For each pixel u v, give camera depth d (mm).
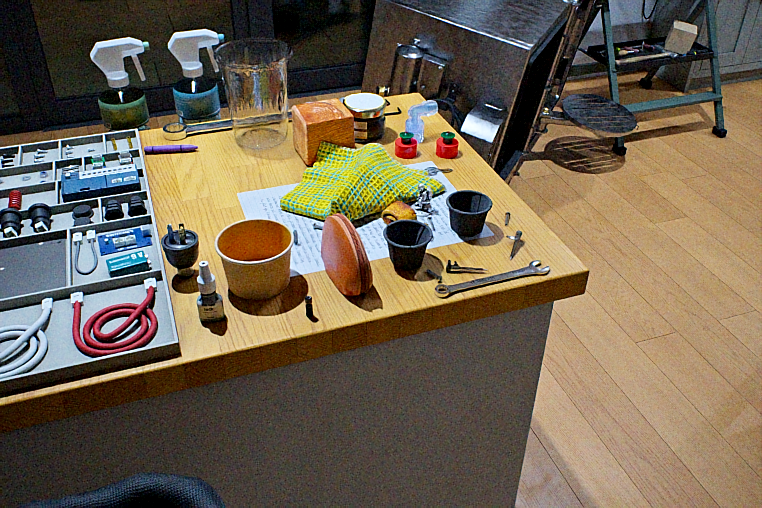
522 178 2893
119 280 844
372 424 944
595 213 2690
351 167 1052
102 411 778
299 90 3512
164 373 752
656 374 2022
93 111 3233
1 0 2857
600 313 2230
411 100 1288
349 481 995
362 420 933
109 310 807
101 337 769
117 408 783
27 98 3093
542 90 2613
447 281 869
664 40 3286
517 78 2123
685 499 1694
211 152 1123
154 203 1002
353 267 809
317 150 1076
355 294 839
